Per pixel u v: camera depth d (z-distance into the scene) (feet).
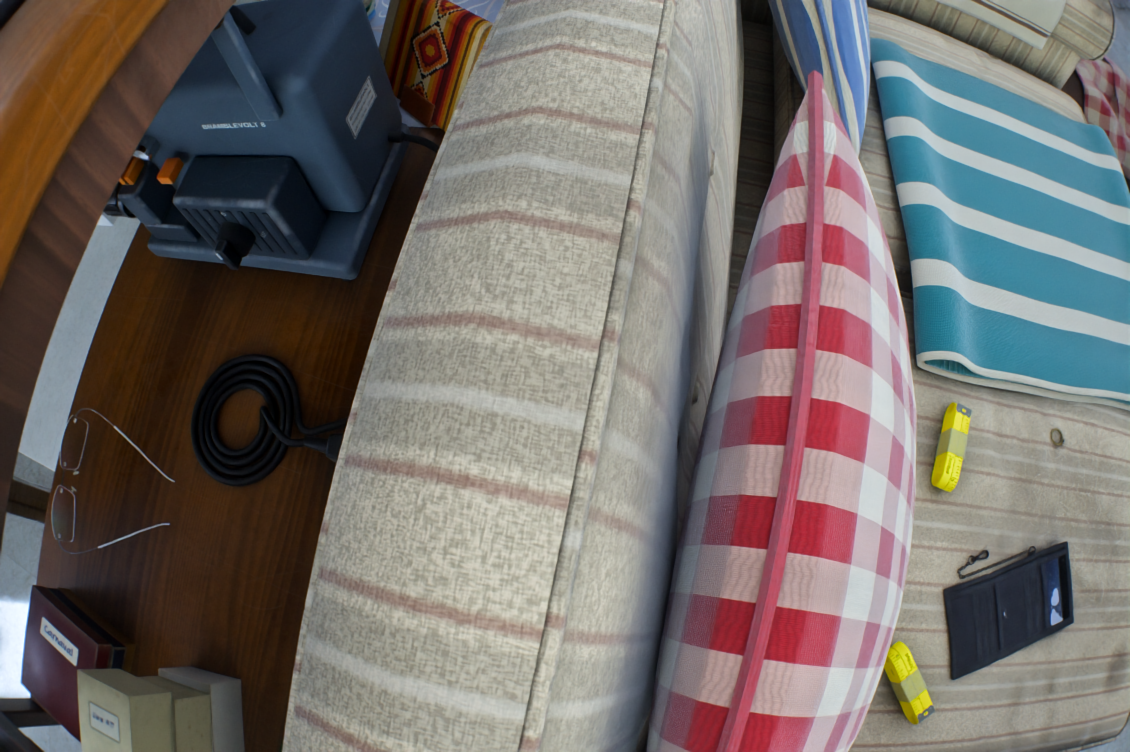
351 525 0.598
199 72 1.118
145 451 1.553
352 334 1.646
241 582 1.438
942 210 2.072
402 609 0.537
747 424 0.817
